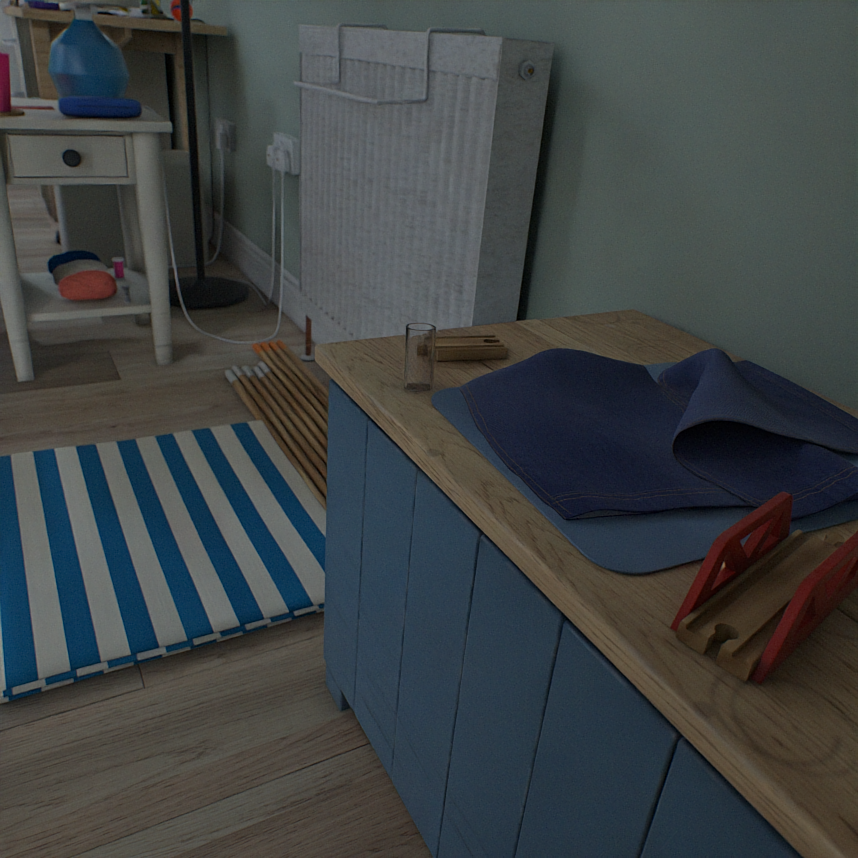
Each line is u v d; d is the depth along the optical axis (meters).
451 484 0.539
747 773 0.335
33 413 1.536
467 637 0.581
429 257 1.201
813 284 0.749
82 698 0.905
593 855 0.474
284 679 0.956
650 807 0.417
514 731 0.538
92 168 1.554
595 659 0.440
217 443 1.446
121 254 2.441
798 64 0.728
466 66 1.020
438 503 0.588
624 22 0.912
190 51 1.990
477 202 1.050
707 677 0.380
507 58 0.959
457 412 0.628
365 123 1.329
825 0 0.695
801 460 0.569
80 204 2.322
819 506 0.520
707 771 0.374
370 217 1.373
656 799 0.413
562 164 1.052
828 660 0.398
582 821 0.479
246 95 2.256
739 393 0.622
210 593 1.057
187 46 1.981
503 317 1.138
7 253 1.538
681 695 0.368
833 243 0.725
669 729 0.395
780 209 0.768
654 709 0.405
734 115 0.799
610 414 0.626
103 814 0.775
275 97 2.036
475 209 1.057
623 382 0.667
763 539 0.446
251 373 1.755
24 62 2.799
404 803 0.759
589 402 0.633
